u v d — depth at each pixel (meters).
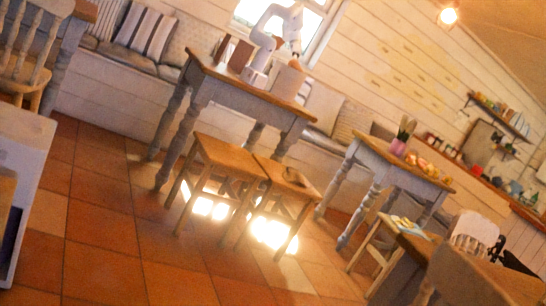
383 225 2.579
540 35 2.952
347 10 3.518
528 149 5.342
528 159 5.445
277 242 2.611
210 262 2.016
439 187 2.987
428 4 3.762
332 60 3.693
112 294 1.459
